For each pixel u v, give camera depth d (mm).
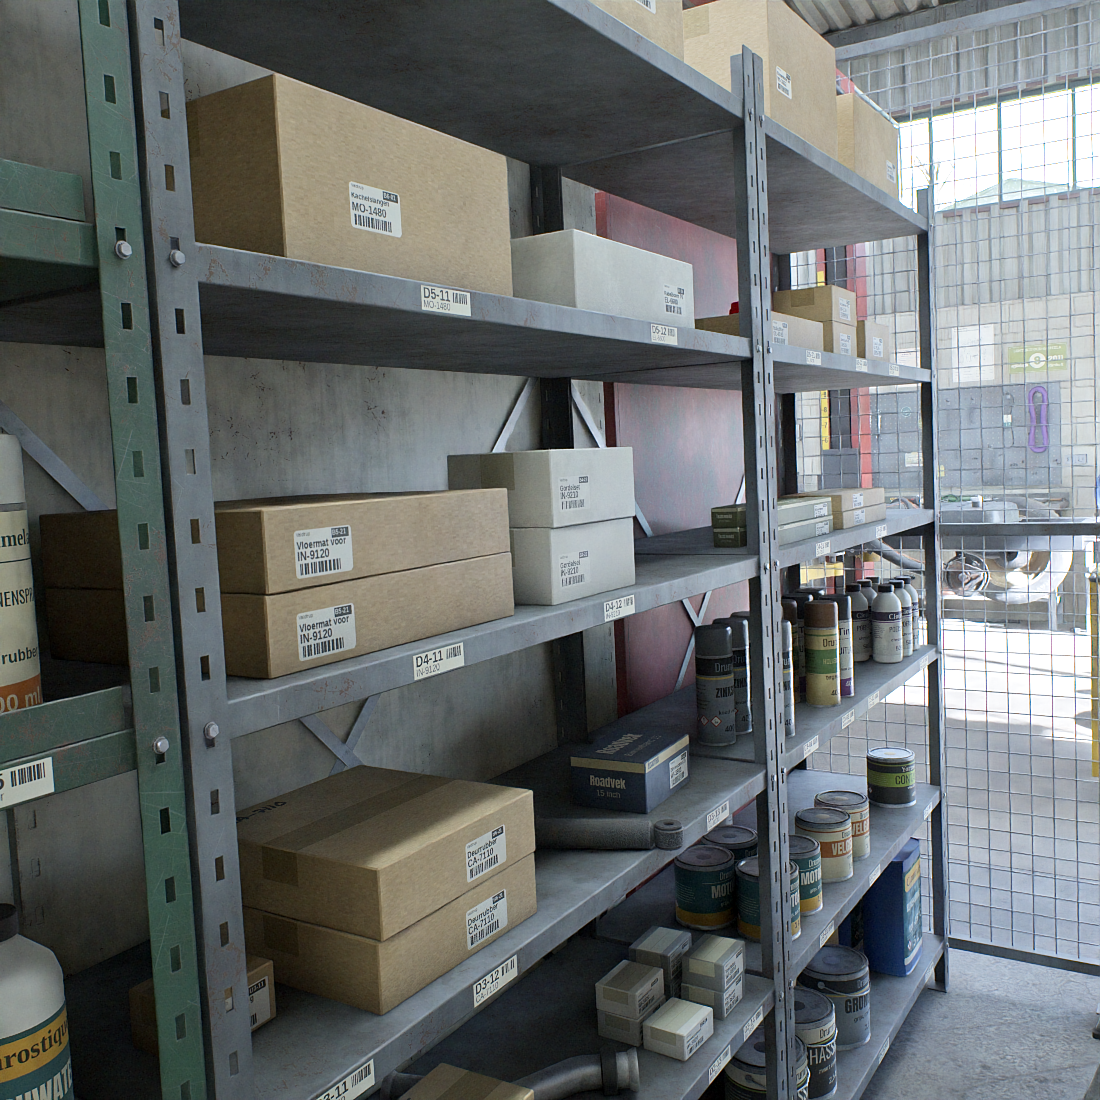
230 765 812
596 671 2071
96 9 718
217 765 802
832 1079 2114
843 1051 2267
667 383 2211
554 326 1203
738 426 2651
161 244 761
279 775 1391
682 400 2387
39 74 1116
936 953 2684
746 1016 1675
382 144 1016
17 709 679
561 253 1300
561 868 1357
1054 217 7866
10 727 673
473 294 1077
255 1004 999
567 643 1949
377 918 1010
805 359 1890
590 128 1666
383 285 964
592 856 1393
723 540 1900
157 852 758
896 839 2389
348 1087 924
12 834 1094
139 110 752
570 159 1834
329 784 1282
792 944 1909
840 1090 2130
